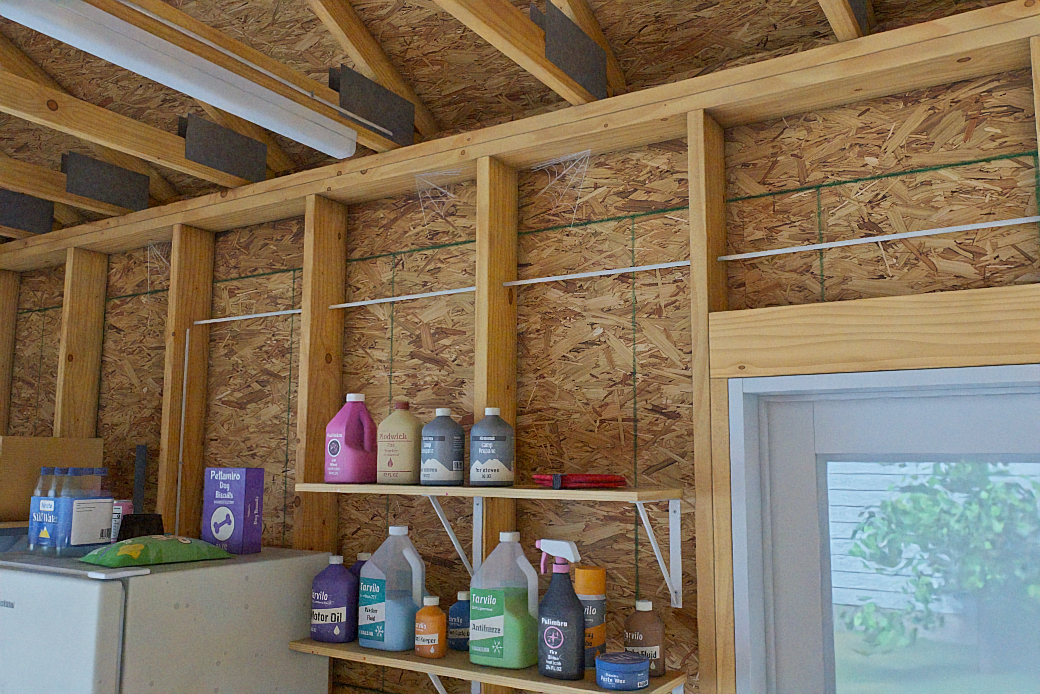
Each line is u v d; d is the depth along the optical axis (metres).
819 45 1.895
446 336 2.350
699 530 1.770
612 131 2.008
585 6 2.054
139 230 2.917
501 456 1.873
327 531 2.442
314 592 2.048
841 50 1.728
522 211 2.264
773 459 1.843
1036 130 1.645
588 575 1.793
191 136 2.524
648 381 2.020
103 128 2.288
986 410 1.641
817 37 1.998
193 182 3.119
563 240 2.187
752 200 1.936
